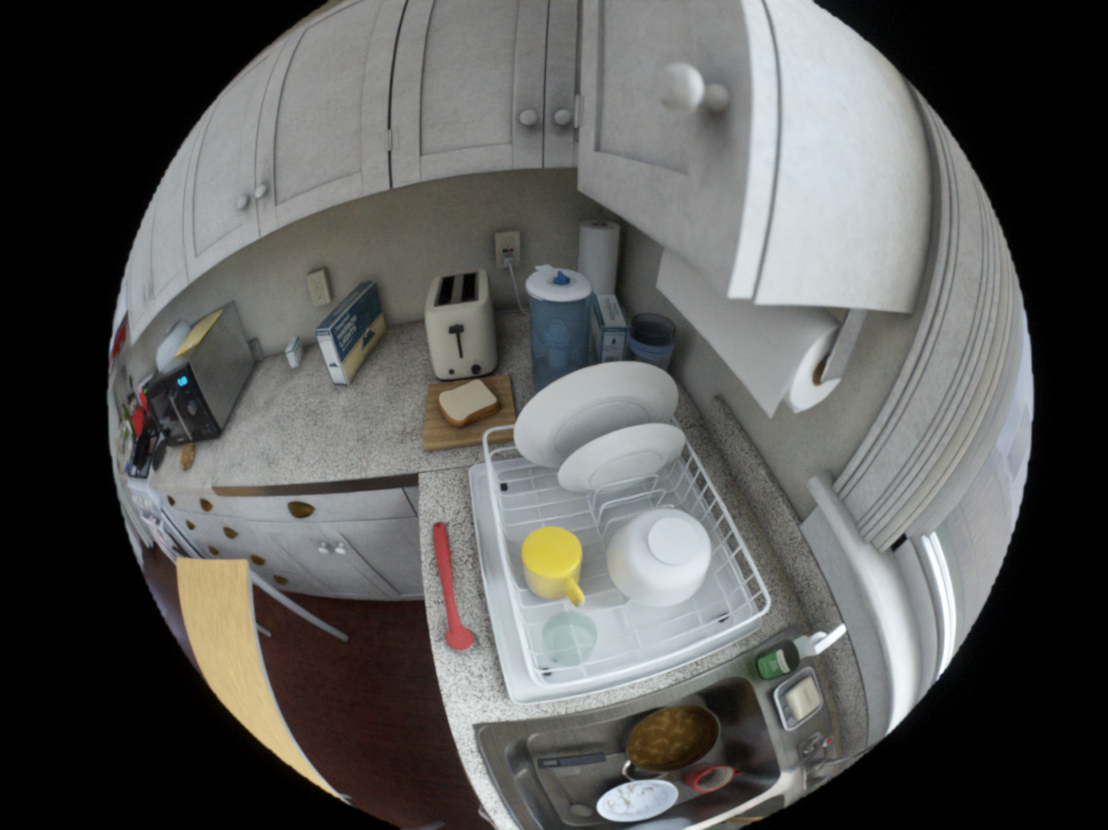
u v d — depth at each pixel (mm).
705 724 417
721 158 154
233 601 463
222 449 648
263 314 893
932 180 126
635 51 193
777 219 157
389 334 1063
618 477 554
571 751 406
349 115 426
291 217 520
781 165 134
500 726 330
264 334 939
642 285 1038
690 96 121
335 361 820
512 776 251
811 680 308
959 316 164
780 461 567
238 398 815
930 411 234
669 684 391
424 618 1208
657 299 963
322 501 706
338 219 817
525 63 460
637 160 256
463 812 392
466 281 945
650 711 460
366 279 978
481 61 438
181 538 581
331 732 576
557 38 422
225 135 225
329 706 711
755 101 109
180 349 535
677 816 166
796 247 171
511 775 252
